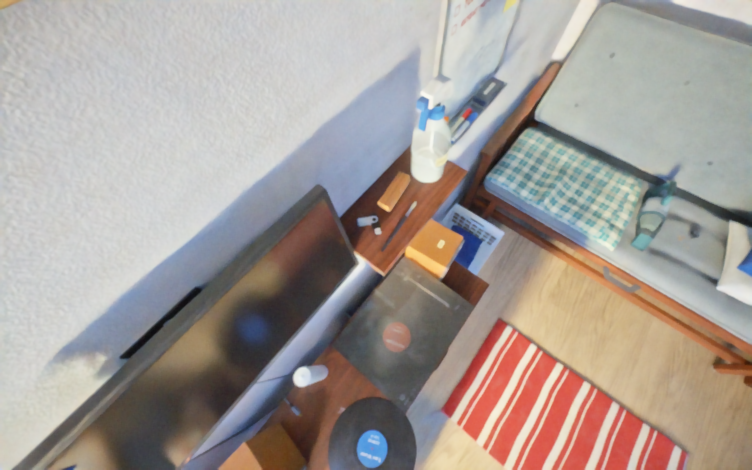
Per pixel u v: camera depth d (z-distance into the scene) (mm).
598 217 1348
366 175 617
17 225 208
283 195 431
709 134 1246
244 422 932
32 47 168
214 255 386
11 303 232
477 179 1588
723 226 1336
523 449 1347
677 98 1252
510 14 734
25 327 250
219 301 319
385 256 582
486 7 600
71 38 178
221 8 232
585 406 1416
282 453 816
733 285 1139
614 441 1352
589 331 1574
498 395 1445
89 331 302
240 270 322
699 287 1210
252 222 410
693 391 1438
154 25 205
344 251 544
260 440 780
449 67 622
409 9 419
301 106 359
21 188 198
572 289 1677
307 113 374
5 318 234
